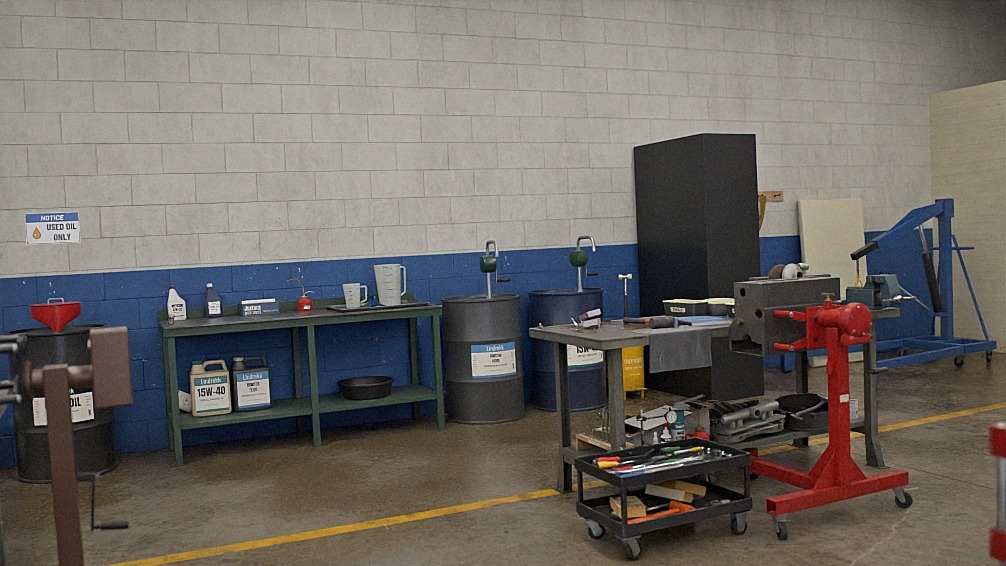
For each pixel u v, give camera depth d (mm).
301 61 6226
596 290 6601
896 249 8701
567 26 7104
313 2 6250
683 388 6933
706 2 7671
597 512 3636
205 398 5663
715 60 7723
